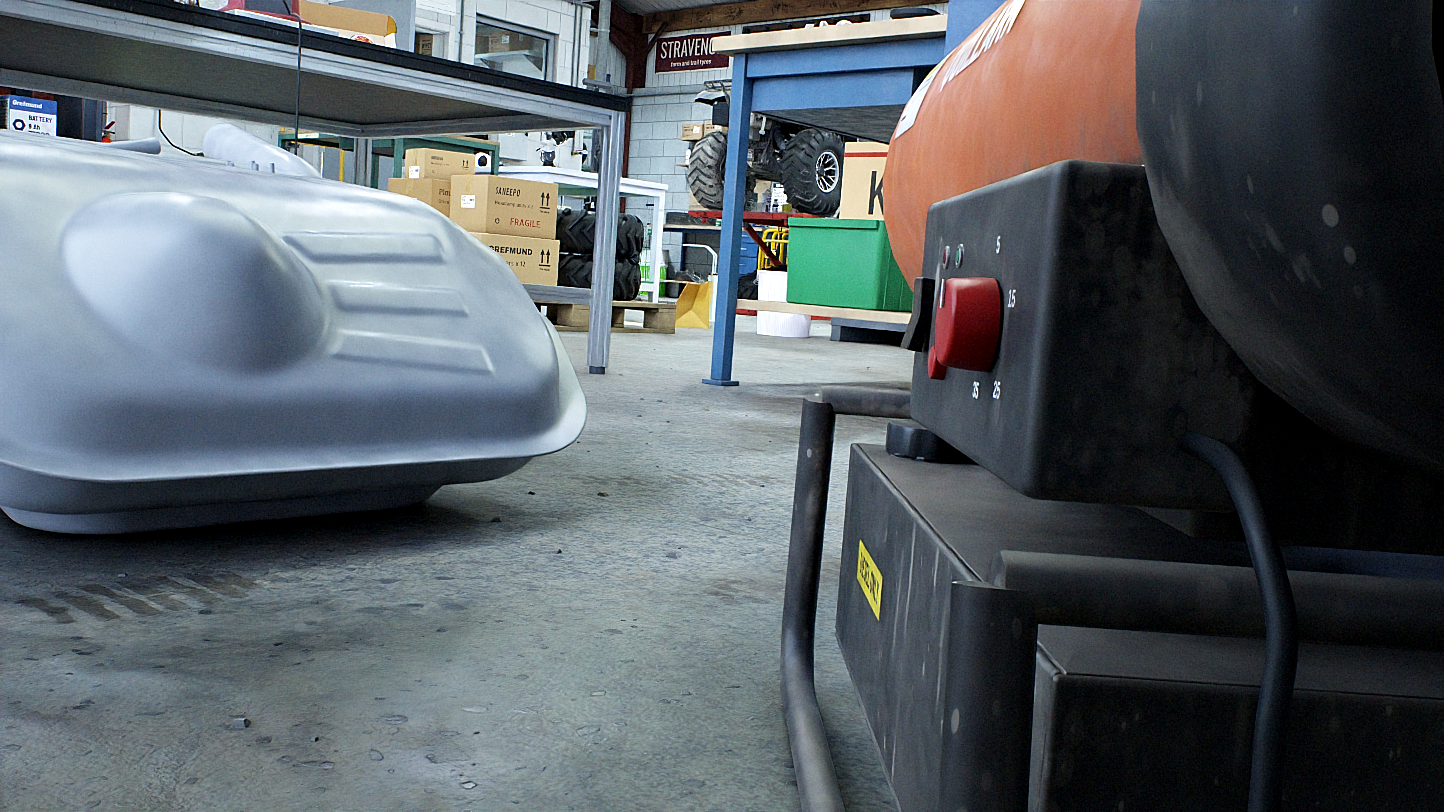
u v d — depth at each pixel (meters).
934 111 0.659
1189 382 0.341
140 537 1.119
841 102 2.970
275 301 1.091
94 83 3.425
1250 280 0.298
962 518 0.536
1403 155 0.240
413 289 1.286
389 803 0.613
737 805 0.641
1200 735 0.320
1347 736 0.321
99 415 0.965
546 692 0.790
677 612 1.001
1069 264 0.338
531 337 1.359
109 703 0.717
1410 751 0.322
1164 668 0.332
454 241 1.400
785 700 0.767
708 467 1.785
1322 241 0.256
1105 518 0.563
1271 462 0.384
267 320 1.081
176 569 1.020
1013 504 0.583
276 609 0.928
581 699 0.782
